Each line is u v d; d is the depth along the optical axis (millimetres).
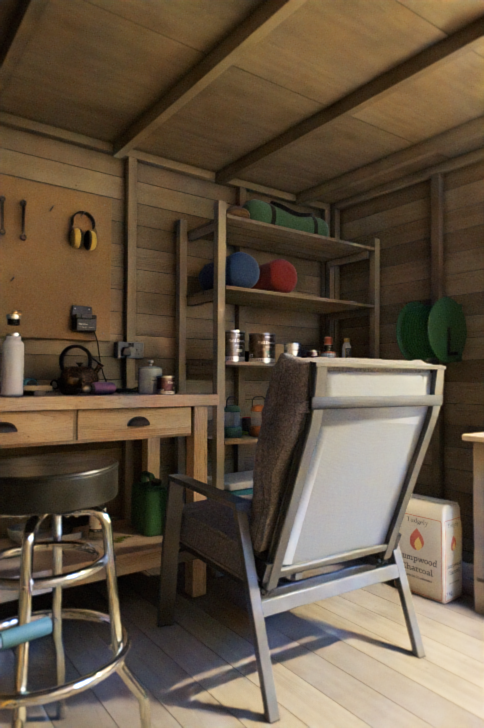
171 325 3014
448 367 2991
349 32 1886
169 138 2714
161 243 2986
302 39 1925
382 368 1636
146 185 2938
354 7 1762
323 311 3499
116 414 2164
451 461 2965
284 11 1680
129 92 2286
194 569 2354
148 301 2932
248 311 3335
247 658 1844
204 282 2915
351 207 3612
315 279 3680
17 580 1135
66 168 2681
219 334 2617
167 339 2997
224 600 2321
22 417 1952
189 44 1958
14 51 1899
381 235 3398
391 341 3315
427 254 3118
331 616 2174
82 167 2729
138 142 2606
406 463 1811
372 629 2065
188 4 1752
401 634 2028
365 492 1747
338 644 1946
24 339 2548
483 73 2136
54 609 1433
